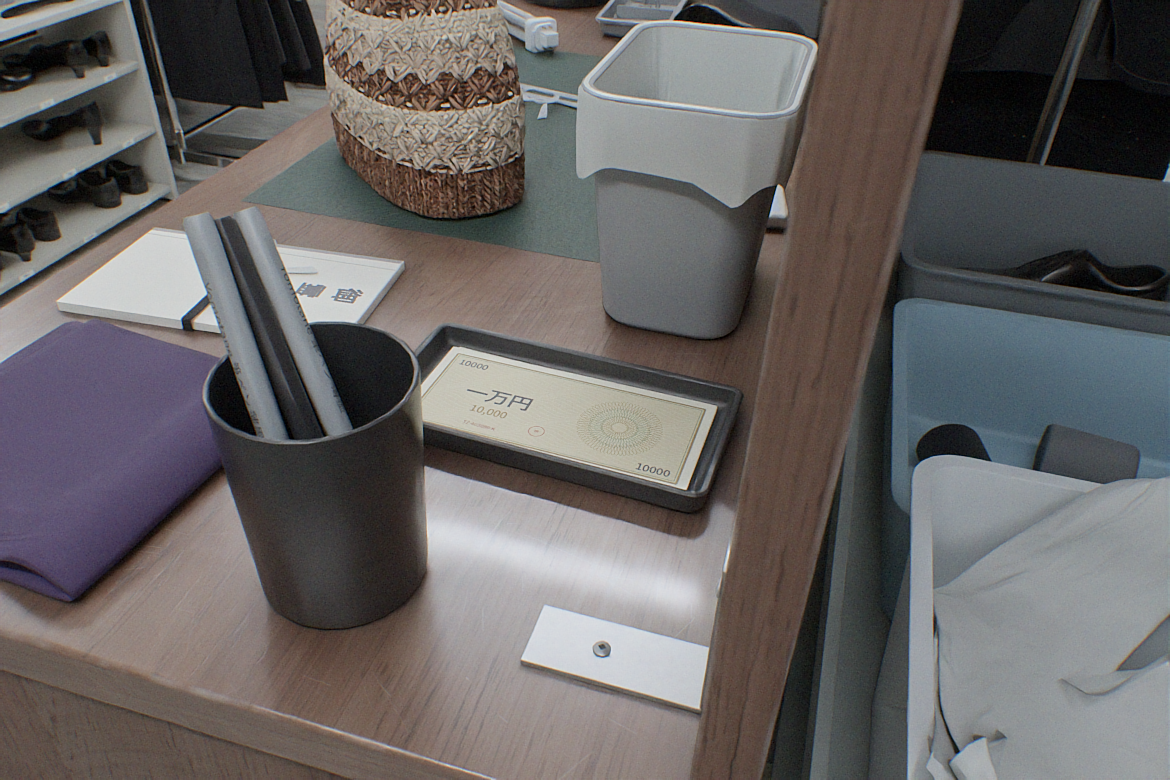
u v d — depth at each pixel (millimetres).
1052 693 582
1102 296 1023
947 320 1043
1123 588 645
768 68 611
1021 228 1364
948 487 682
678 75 630
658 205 532
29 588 409
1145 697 581
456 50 652
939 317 1044
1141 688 585
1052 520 651
